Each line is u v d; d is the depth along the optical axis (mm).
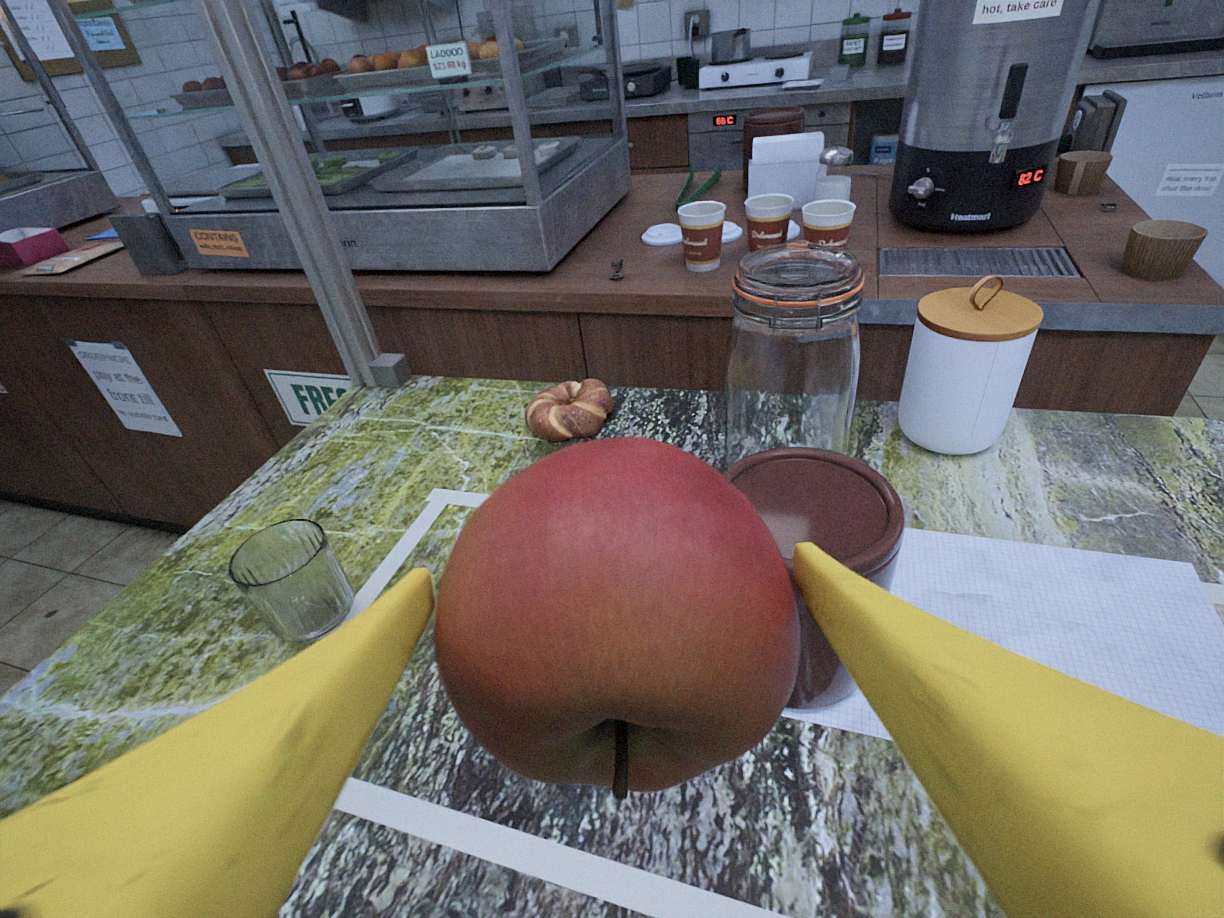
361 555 619
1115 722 57
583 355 1103
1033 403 904
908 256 969
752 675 97
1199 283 793
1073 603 481
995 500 578
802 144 1139
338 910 374
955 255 981
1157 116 1996
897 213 1056
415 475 715
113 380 1608
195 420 1606
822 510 391
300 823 67
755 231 977
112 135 2683
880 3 2504
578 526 96
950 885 348
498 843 393
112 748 479
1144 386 843
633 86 2508
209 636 558
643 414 760
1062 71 857
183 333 1408
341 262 809
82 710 510
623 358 1079
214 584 610
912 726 73
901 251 1002
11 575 2016
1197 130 1986
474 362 1190
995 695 63
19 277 1473
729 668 94
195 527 686
